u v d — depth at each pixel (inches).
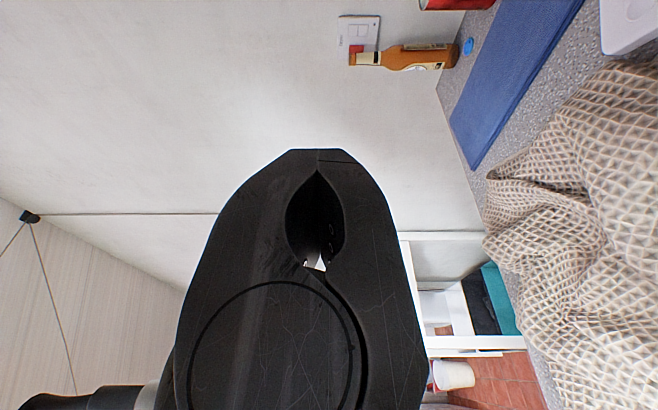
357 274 2.97
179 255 65.16
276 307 2.72
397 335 2.53
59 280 52.15
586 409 10.46
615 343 8.80
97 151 33.88
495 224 15.95
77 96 27.03
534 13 13.54
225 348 2.46
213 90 26.48
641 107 7.82
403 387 2.25
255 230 3.39
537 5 13.35
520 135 14.82
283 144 32.89
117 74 25.01
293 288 2.86
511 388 66.78
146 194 42.28
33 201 43.97
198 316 2.66
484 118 17.84
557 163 11.59
